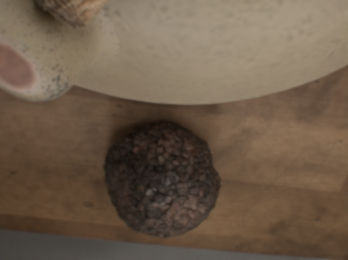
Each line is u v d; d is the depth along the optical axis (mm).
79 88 313
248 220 372
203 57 176
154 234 319
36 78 146
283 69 189
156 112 324
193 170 302
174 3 159
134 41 171
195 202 304
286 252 390
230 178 352
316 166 349
